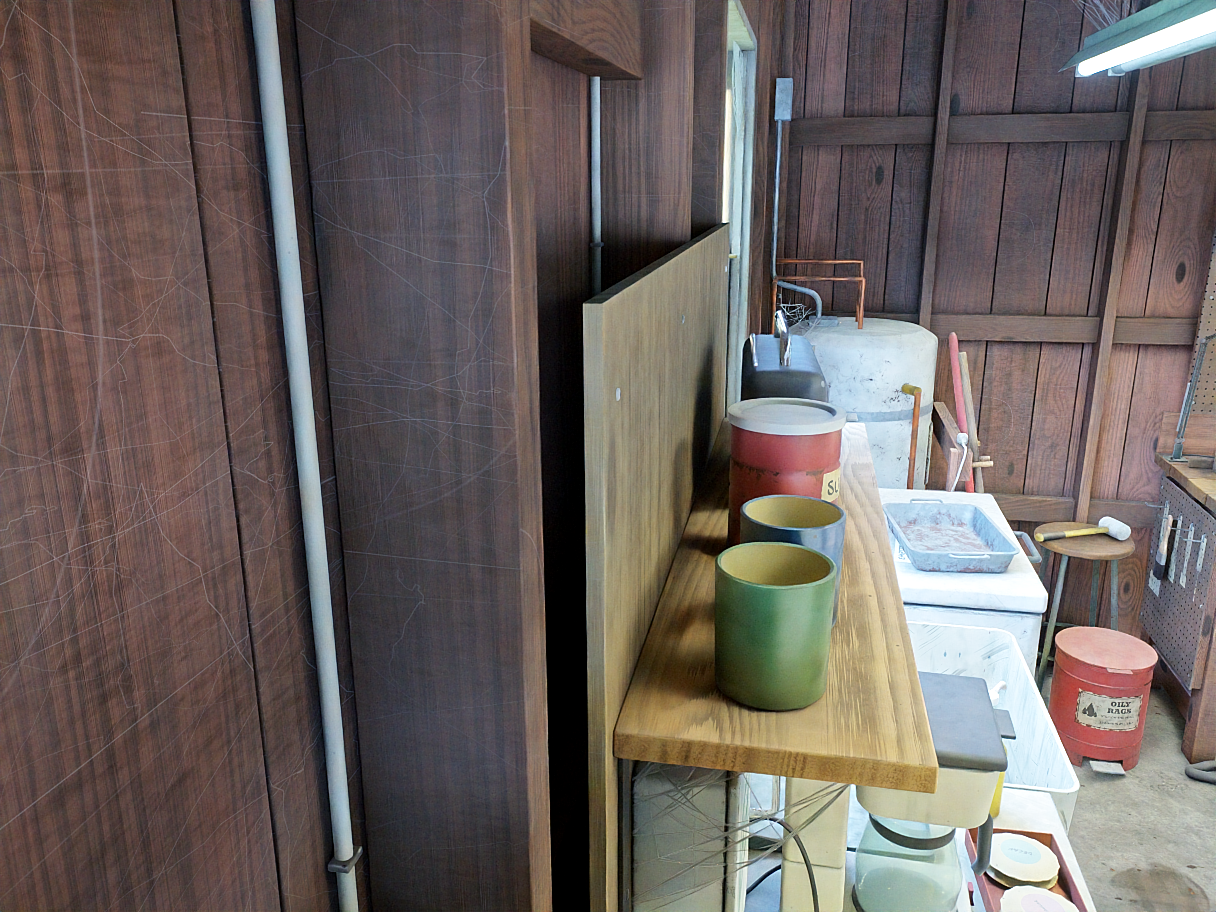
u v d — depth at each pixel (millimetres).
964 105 3382
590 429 558
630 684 693
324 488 449
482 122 394
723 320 1355
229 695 378
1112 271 3353
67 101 282
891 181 3494
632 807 731
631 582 681
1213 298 3284
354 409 441
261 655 403
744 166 2025
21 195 267
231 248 367
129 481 315
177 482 340
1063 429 3615
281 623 417
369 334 430
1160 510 3424
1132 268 3421
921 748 615
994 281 3520
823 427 842
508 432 430
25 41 266
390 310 425
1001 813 1503
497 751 477
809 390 979
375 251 418
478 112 394
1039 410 3613
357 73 399
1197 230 3352
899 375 3001
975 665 2171
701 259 1028
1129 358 3504
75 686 296
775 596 628
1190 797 3005
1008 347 3572
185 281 338
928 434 3182
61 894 296
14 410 268
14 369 267
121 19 302
